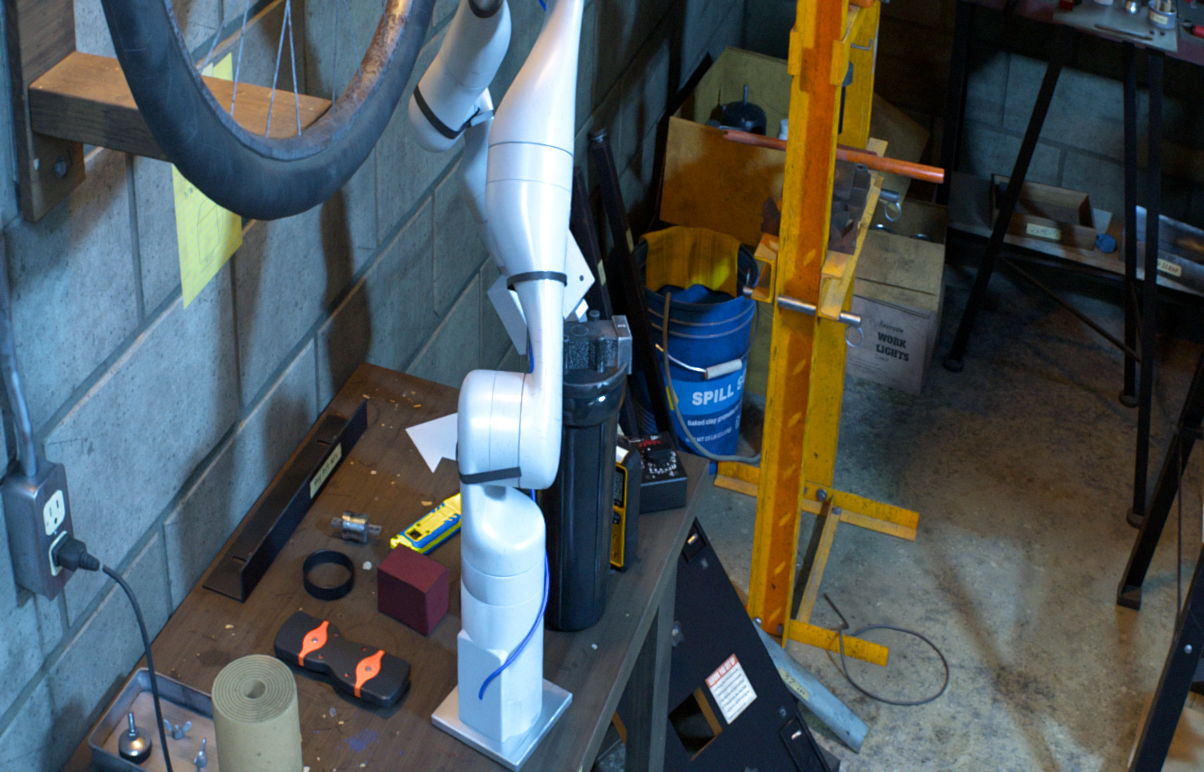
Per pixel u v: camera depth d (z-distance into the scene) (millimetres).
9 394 1425
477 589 1628
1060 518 3535
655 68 3657
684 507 2050
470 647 1664
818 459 3501
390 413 2179
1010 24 4262
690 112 3843
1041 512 3551
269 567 1911
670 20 3723
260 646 1801
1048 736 2984
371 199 2230
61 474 1480
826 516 3501
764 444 2984
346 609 1861
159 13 1004
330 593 1866
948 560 3403
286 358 2056
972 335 4143
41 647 1563
